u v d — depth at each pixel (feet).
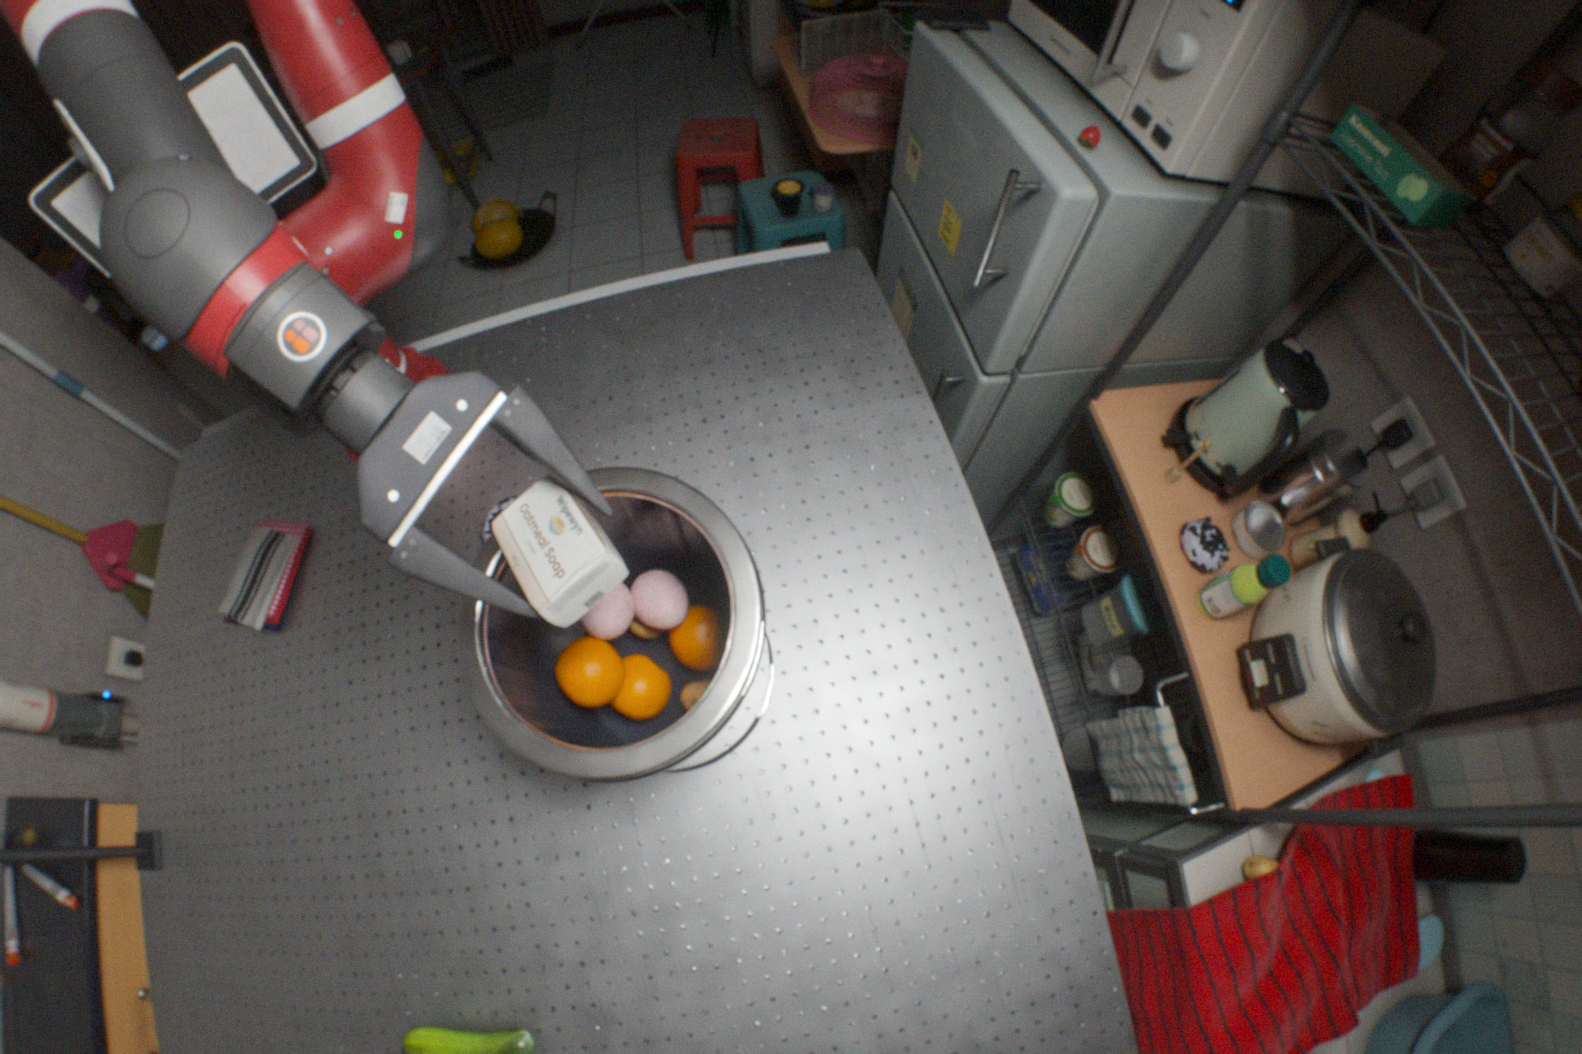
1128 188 1.649
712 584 2.054
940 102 2.267
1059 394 2.906
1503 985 1.208
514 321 2.752
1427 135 1.332
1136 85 1.610
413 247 1.635
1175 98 1.451
